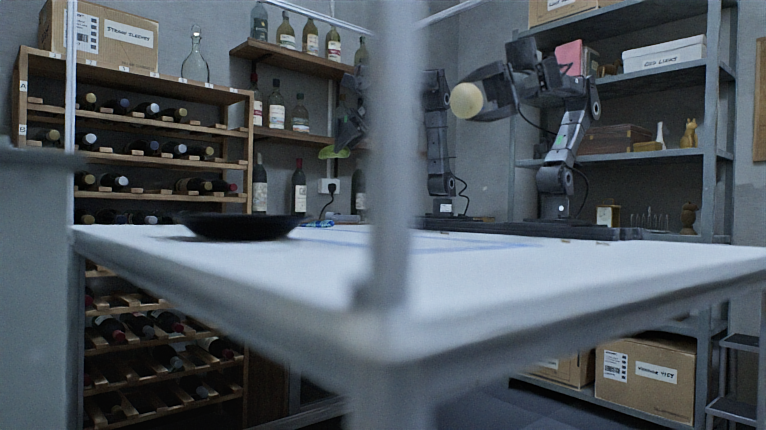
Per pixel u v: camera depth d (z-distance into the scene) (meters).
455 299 0.306
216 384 2.179
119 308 1.664
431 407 2.308
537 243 0.937
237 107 2.241
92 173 1.854
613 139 2.210
